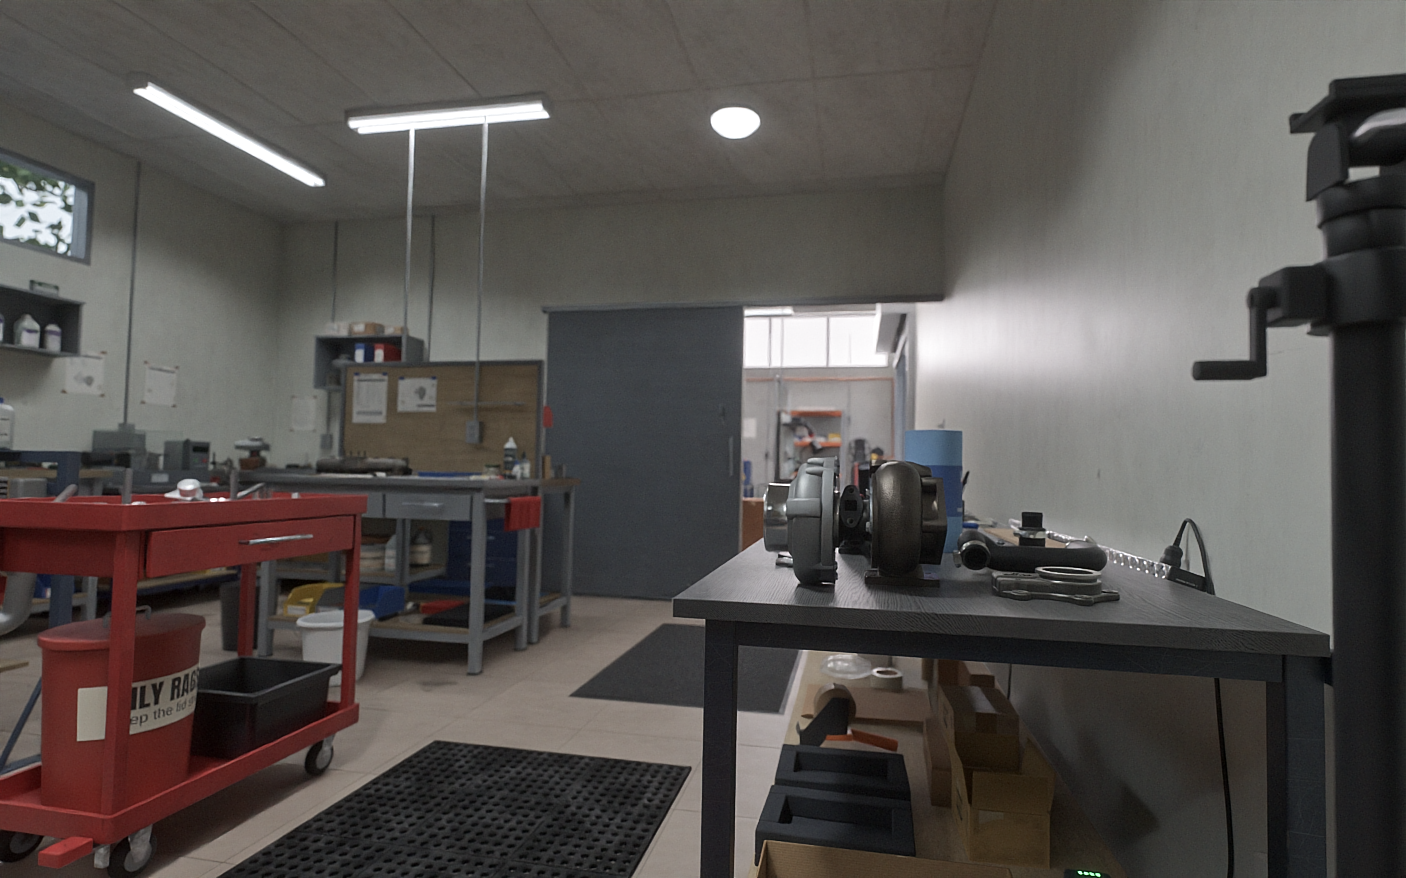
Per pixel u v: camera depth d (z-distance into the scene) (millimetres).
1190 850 1174
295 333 5712
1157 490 1320
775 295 4952
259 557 1808
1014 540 1673
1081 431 1772
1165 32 1310
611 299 5191
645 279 5146
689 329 4997
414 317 5505
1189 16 1214
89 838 1447
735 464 4891
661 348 5032
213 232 5171
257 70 3525
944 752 1634
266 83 3644
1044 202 2153
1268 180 973
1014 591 907
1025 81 2422
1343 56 825
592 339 5137
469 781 2032
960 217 3944
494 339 5363
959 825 1433
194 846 1683
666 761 2229
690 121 3954
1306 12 895
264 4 3017
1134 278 1443
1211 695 1112
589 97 3713
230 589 3414
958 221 4022
